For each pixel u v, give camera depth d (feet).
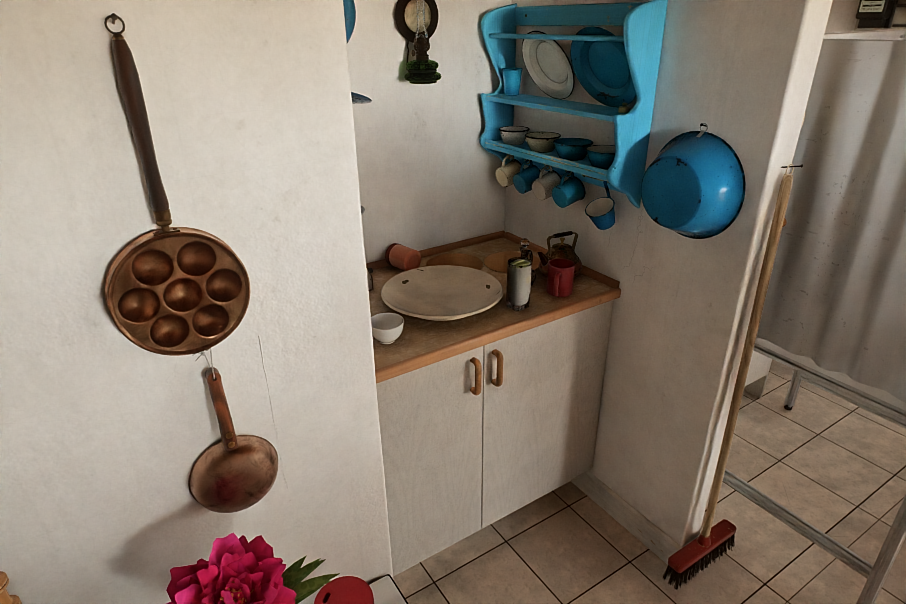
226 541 2.290
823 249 5.030
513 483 6.348
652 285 5.654
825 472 7.661
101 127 1.855
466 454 5.730
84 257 1.968
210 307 2.229
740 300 4.921
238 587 2.212
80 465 2.223
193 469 2.468
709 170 4.552
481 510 6.237
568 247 6.146
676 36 4.768
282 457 2.727
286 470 2.769
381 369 4.689
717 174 4.550
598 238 6.110
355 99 2.883
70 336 2.036
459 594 6.127
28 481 2.141
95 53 1.775
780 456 7.949
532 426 6.151
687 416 5.701
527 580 6.266
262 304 2.386
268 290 2.377
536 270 6.464
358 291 2.610
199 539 2.644
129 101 1.815
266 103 2.099
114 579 2.483
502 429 5.893
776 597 6.038
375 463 3.067
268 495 2.765
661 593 6.100
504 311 5.578
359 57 5.650
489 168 7.007
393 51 5.814
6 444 2.053
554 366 5.974
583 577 6.289
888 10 8.710
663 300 5.588
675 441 5.916
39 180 1.820
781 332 5.553
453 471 5.718
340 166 2.344
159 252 2.045
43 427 2.099
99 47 1.775
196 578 2.210
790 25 4.022
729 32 4.391
